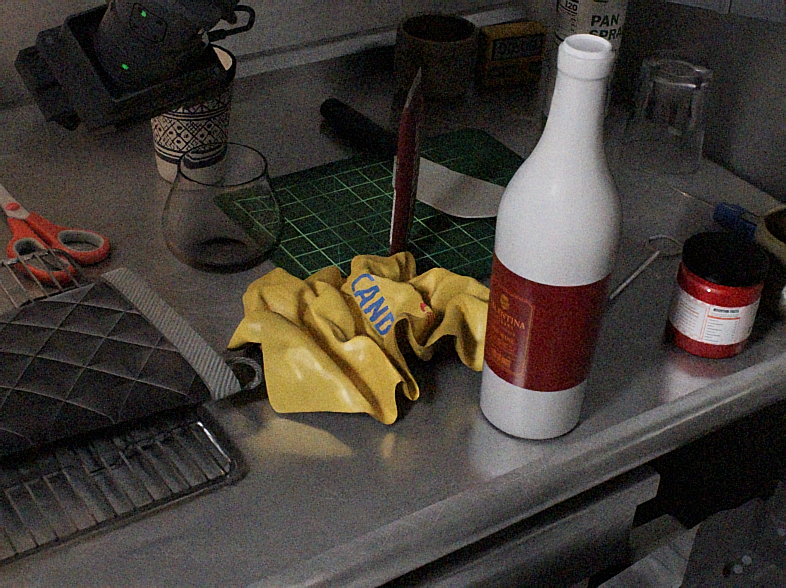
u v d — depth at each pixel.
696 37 1.346
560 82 0.778
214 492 0.834
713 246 0.980
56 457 0.824
